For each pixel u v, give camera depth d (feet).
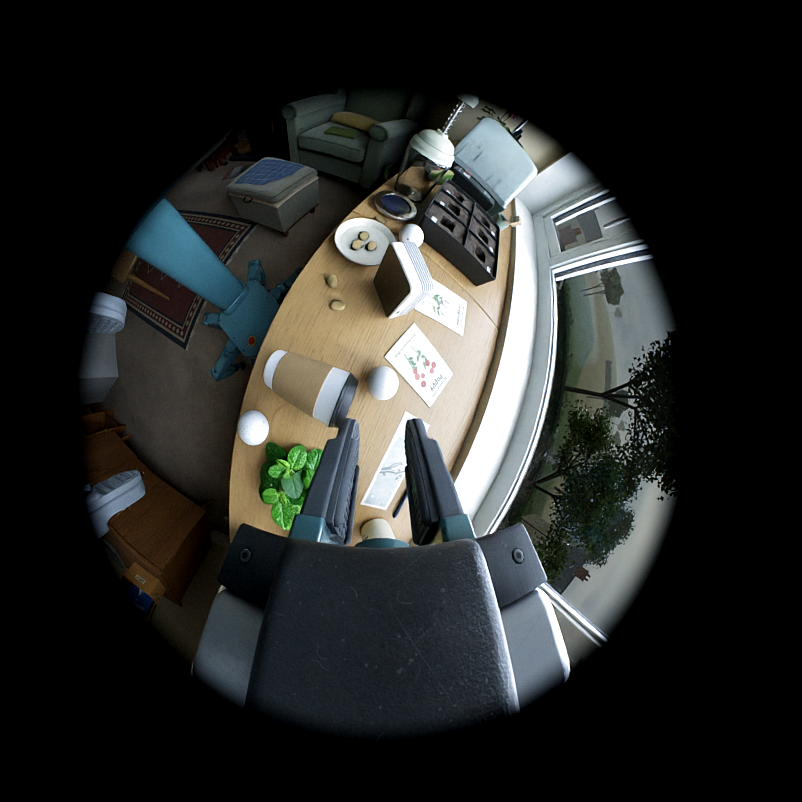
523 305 0.932
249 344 1.757
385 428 0.789
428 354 0.784
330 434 0.713
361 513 0.835
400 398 0.786
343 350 0.668
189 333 1.777
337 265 0.580
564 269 0.704
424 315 0.750
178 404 1.919
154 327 1.222
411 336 0.741
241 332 1.680
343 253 0.523
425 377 0.800
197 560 1.360
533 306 0.995
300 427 0.666
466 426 0.959
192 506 1.759
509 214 0.838
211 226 1.192
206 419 2.273
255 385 0.573
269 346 0.565
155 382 1.516
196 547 1.429
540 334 0.998
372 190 2.260
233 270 1.880
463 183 0.504
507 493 0.951
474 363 0.900
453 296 0.774
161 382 1.613
